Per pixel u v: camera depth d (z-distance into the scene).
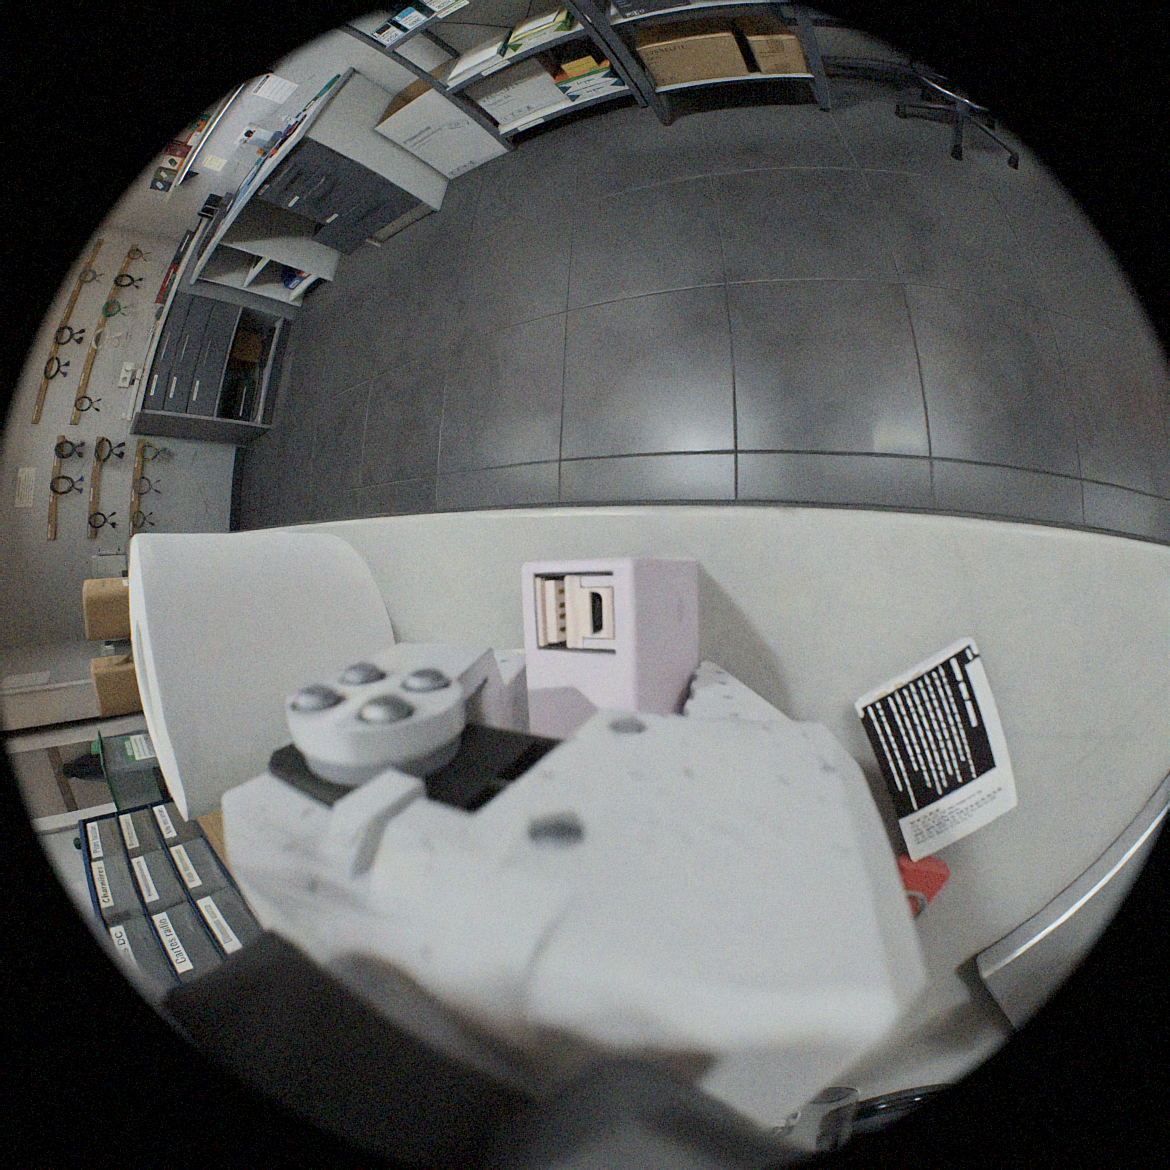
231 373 1.948
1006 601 0.078
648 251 0.988
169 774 0.095
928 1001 0.075
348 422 1.576
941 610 0.087
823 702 0.101
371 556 0.173
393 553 0.166
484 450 1.249
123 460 1.378
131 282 1.015
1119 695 0.056
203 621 0.100
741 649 0.110
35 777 0.650
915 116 0.509
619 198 1.008
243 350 1.845
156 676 0.080
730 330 0.920
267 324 1.855
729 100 0.791
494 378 1.225
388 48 0.461
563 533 0.131
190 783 0.088
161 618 0.086
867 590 0.095
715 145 0.852
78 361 0.876
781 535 0.104
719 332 0.932
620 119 0.970
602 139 1.010
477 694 0.069
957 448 0.712
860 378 0.799
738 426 0.935
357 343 1.563
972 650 0.078
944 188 0.569
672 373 0.992
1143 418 0.387
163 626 0.086
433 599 0.157
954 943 0.075
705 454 0.973
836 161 0.704
